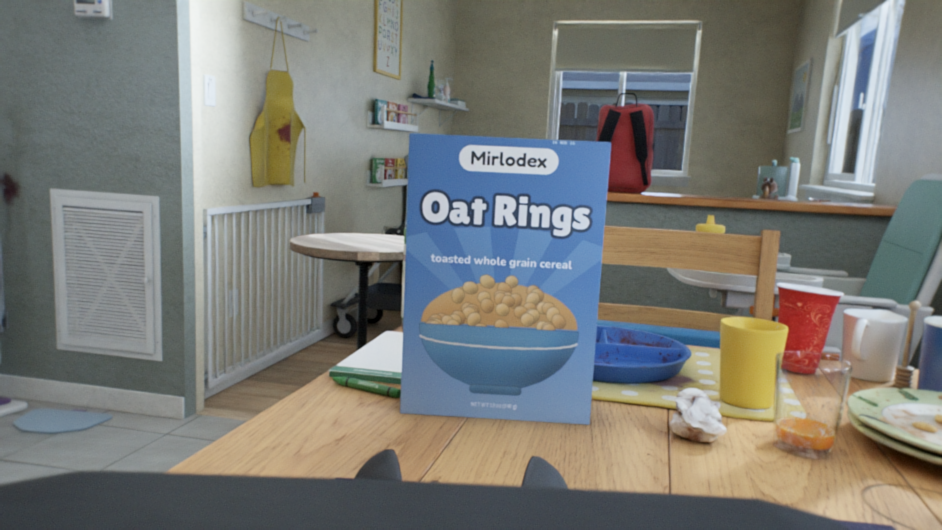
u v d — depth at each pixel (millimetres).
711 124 5671
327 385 855
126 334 2794
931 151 2498
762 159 5620
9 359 2951
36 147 2781
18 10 2712
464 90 6093
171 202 2680
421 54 5259
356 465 645
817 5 4774
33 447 2504
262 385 3217
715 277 1552
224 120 3002
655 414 811
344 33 4014
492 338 758
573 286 746
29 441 2552
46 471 2333
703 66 5627
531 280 746
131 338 2791
